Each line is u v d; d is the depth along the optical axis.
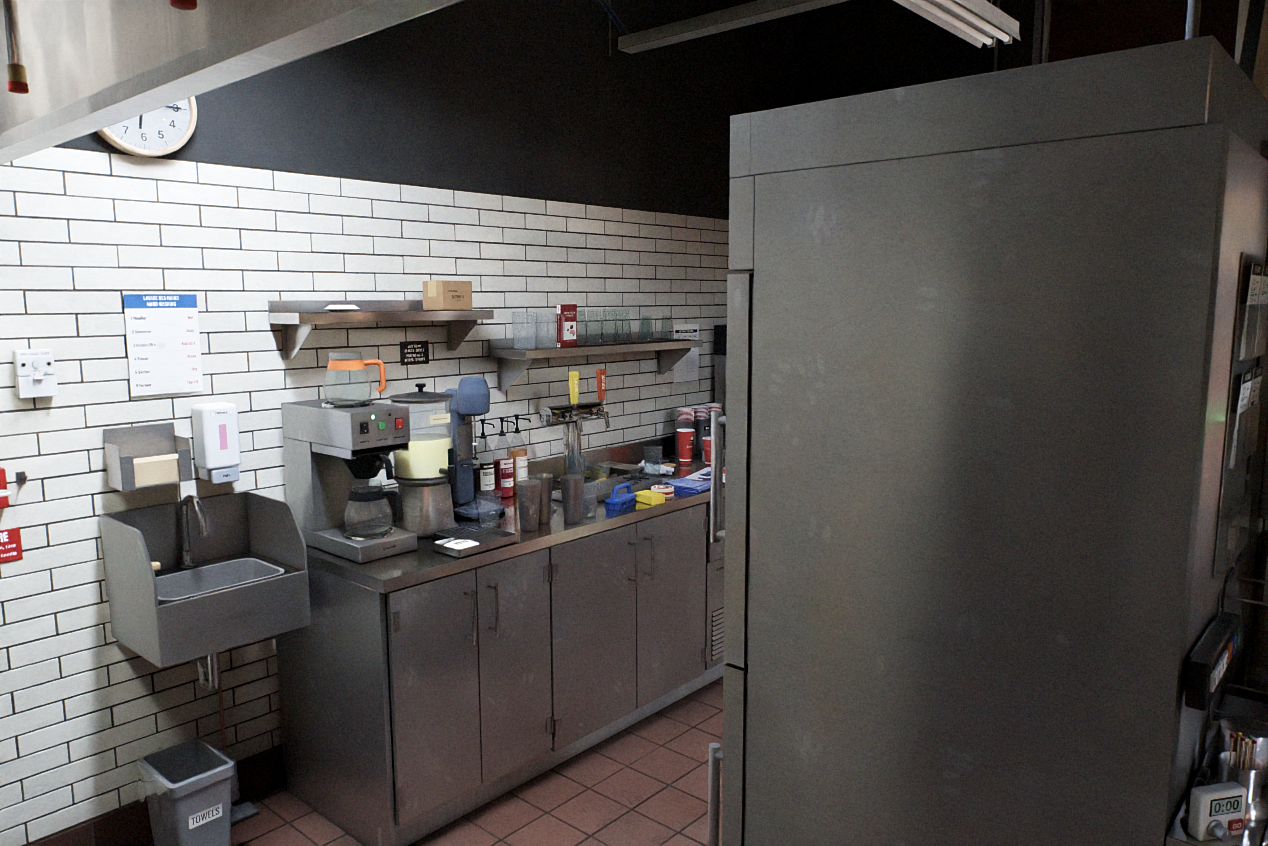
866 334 1.553
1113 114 1.267
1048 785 1.428
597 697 3.326
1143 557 1.302
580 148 3.972
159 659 2.429
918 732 1.567
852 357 1.575
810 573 1.679
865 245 1.536
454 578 2.776
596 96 4.018
